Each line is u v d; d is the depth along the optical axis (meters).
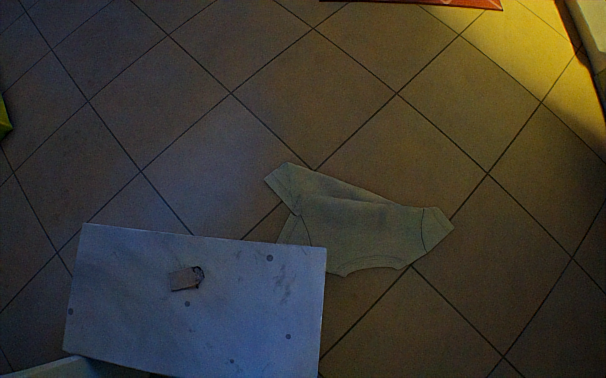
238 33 0.859
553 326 0.621
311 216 0.700
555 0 0.882
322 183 0.722
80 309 0.430
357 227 0.694
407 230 0.687
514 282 0.654
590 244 0.667
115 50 0.865
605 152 0.730
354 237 0.690
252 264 0.443
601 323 0.613
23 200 0.746
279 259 0.444
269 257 0.445
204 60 0.837
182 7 0.898
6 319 0.660
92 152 0.775
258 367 0.405
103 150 0.775
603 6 0.644
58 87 0.840
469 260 0.672
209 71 0.826
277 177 0.734
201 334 0.418
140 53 0.856
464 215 0.700
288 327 0.418
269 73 0.817
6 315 0.663
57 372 0.354
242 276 0.439
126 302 0.432
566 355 0.600
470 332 0.630
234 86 0.810
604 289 0.635
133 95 0.817
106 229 0.463
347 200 0.701
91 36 0.888
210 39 0.857
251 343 0.414
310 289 0.431
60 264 0.697
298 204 0.708
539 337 0.617
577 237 0.673
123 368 0.519
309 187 0.722
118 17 0.903
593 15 0.693
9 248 0.711
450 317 0.641
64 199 0.742
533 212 0.695
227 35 0.858
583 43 0.825
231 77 0.818
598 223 0.680
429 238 0.685
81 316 0.427
